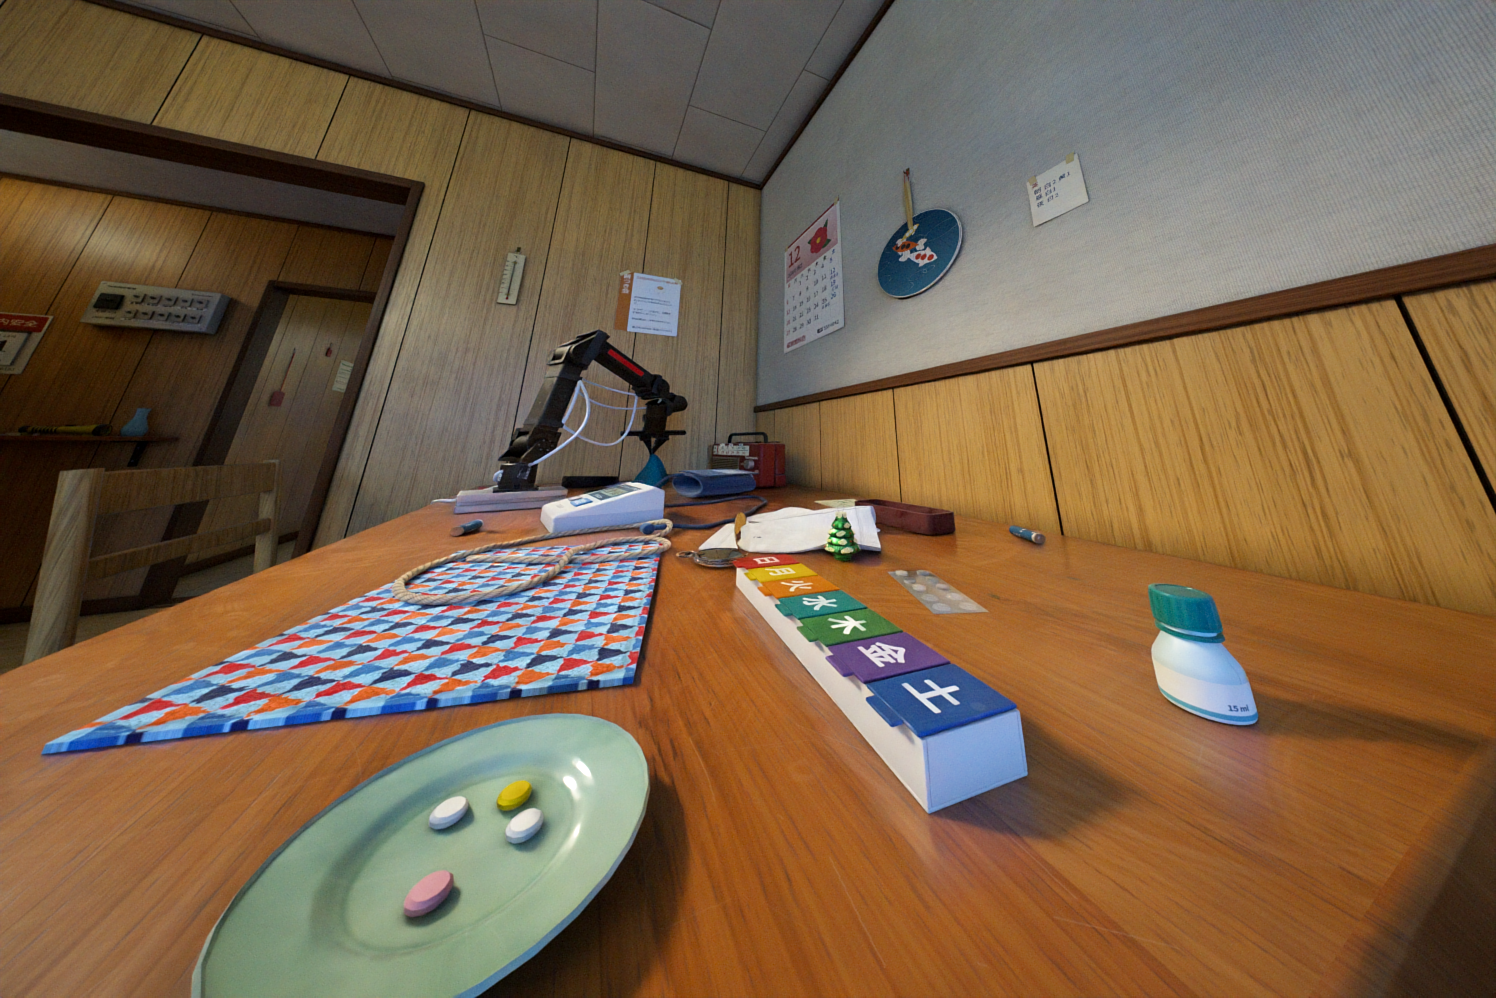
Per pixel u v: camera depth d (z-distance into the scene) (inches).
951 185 32.51
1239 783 5.64
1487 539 11.71
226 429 77.73
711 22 46.69
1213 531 16.72
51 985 3.51
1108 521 20.03
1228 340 17.06
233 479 31.26
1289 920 4.02
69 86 41.65
